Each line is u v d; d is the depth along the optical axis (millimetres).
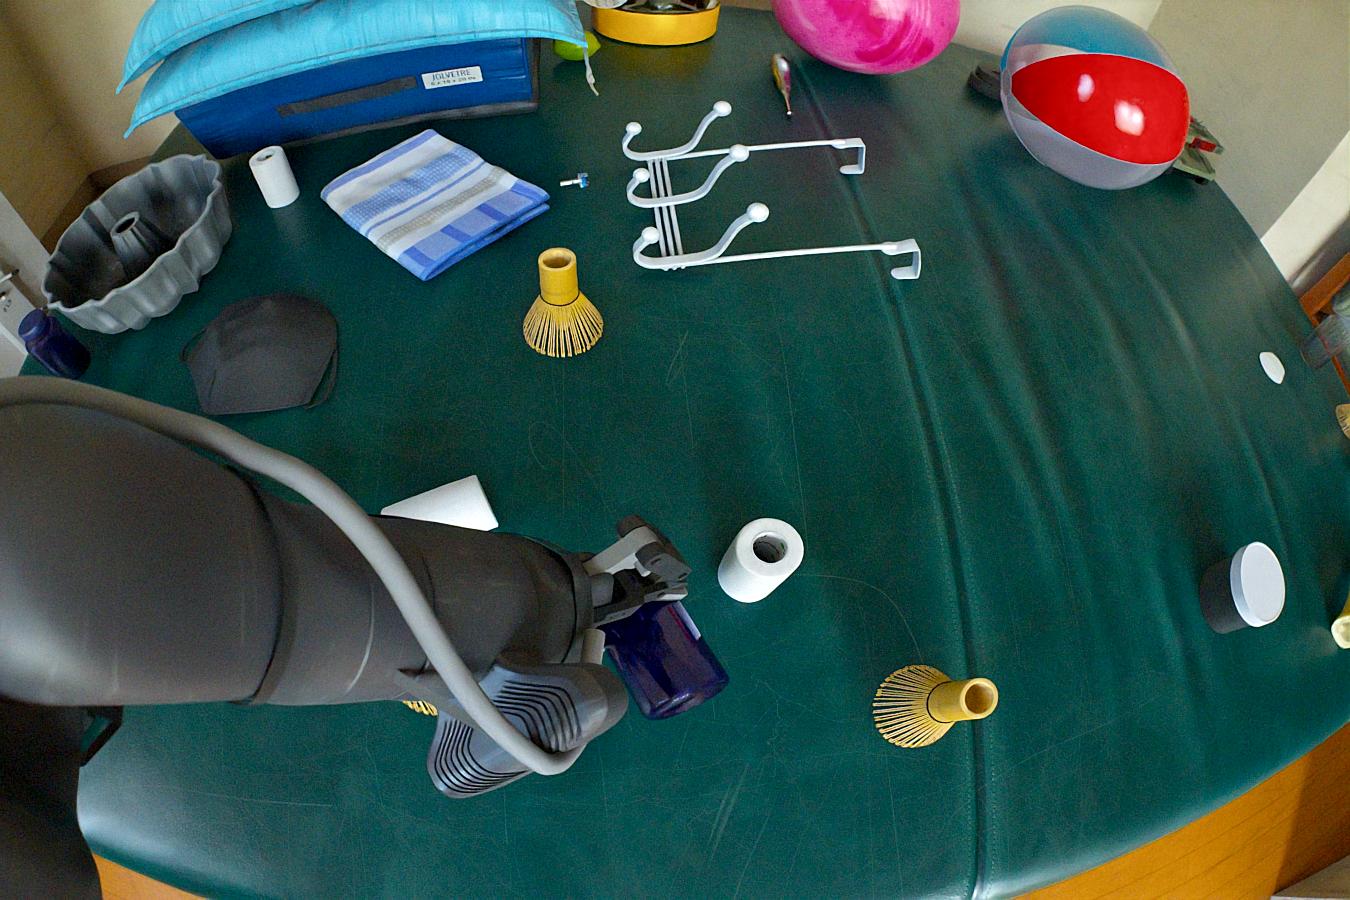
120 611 86
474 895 336
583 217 640
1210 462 540
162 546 102
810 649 440
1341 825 616
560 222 634
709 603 456
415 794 372
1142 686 419
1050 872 345
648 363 554
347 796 365
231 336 506
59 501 78
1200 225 785
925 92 856
